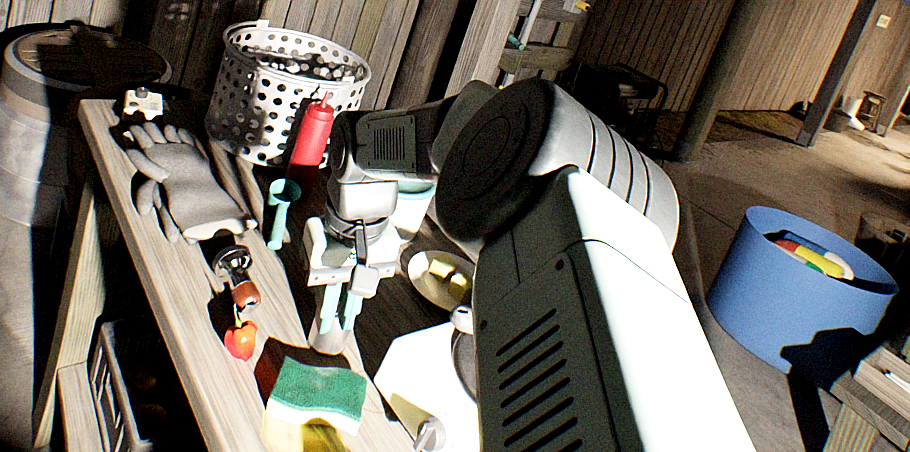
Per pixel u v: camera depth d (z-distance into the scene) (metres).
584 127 0.312
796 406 2.264
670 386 0.202
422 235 1.164
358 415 0.714
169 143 1.096
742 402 2.187
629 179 0.312
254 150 1.198
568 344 0.217
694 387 0.213
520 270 0.265
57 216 1.785
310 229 0.660
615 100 4.048
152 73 2.110
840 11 7.489
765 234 2.904
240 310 0.836
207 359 0.758
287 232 1.049
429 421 0.699
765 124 6.607
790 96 7.449
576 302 0.227
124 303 1.787
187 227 0.906
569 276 0.238
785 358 2.409
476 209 0.306
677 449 0.179
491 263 0.284
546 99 0.319
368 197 0.634
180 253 0.923
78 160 1.531
